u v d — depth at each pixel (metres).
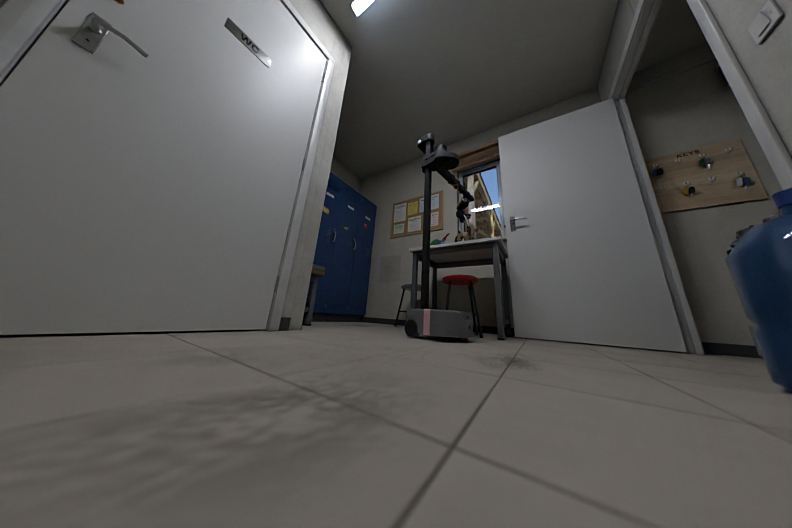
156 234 0.801
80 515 0.118
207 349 0.570
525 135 2.097
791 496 0.166
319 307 2.273
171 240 0.833
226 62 1.056
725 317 1.356
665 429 0.266
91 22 0.702
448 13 1.677
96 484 0.139
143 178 0.787
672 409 0.339
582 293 1.552
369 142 2.988
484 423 0.253
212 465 0.161
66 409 0.228
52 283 0.618
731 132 1.555
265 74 1.219
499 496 0.149
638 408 0.332
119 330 0.709
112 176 0.727
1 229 0.565
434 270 2.305
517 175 2.030
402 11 1.681
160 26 0.865
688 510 0.147
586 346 1.325
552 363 0.673
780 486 0.176
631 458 0.202
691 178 1.591
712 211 1.503
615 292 1.464
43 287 0.606
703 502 0.155
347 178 3.543
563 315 1.573
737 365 0.884
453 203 2.665
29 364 0.363
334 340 0.900
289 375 0.389
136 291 0.747
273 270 1.152
